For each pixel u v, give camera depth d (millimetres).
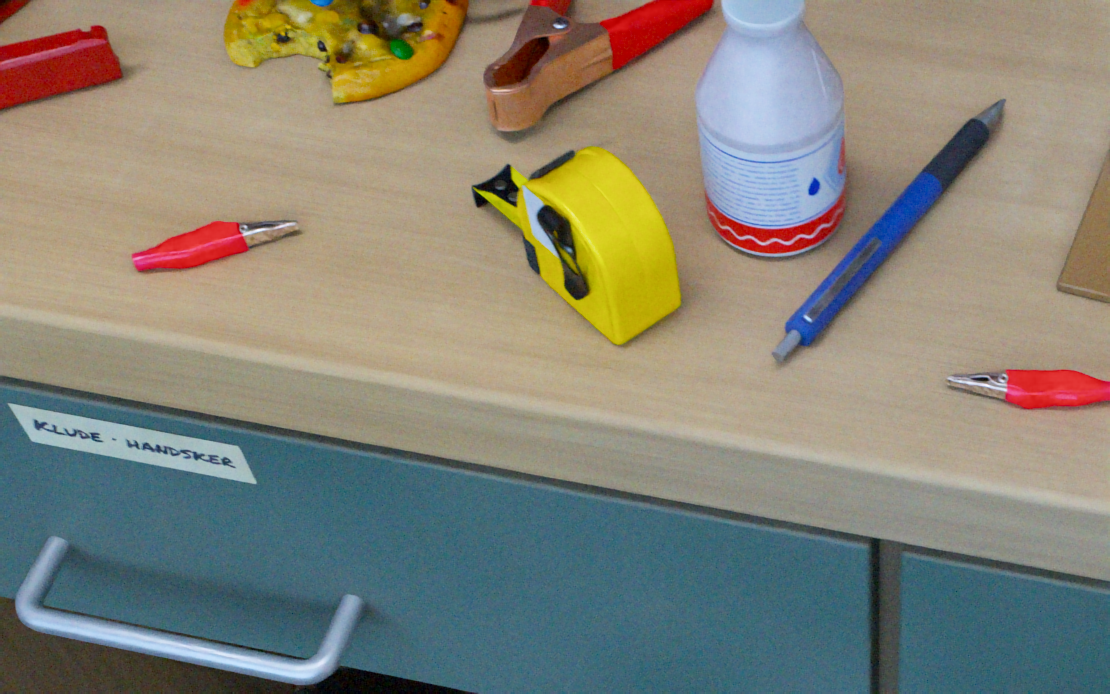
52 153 637
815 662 675
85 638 710
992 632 629
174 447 651
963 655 646
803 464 568
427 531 660
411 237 613
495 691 756
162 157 635
